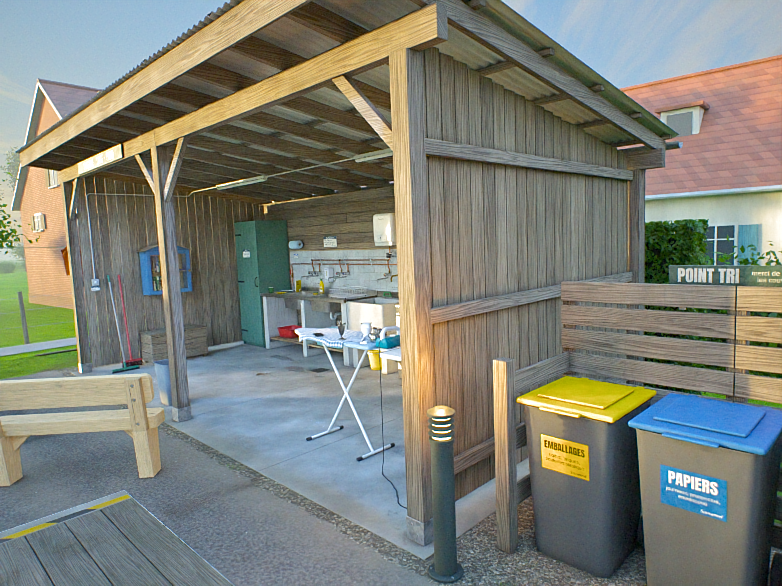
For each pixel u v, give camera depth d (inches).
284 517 124.53
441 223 116.07
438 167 114.59
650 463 88.18
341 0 109.77
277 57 128.11
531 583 97.38
